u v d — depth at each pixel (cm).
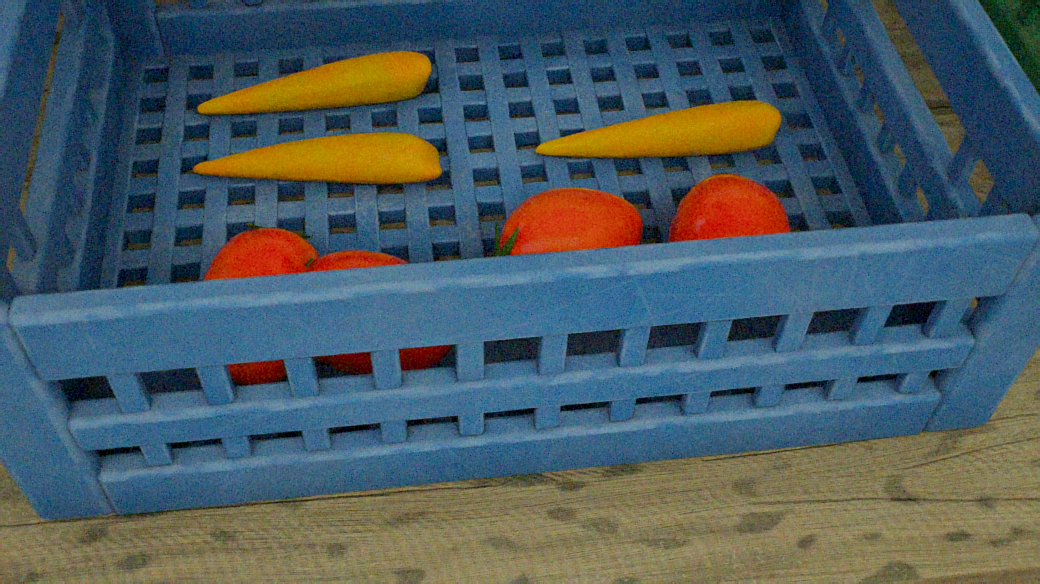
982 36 43.4
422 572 43.7
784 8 63.8
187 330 35.1
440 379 40.0
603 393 41.2
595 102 59.7
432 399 40.1
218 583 43.3
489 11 61.8
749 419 44.1
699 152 56.3
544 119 58.7
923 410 45.3
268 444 42.6
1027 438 48.2
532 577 43.7
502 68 61.4
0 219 39.1
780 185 56.7
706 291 37.0
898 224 37.0
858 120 55.2
